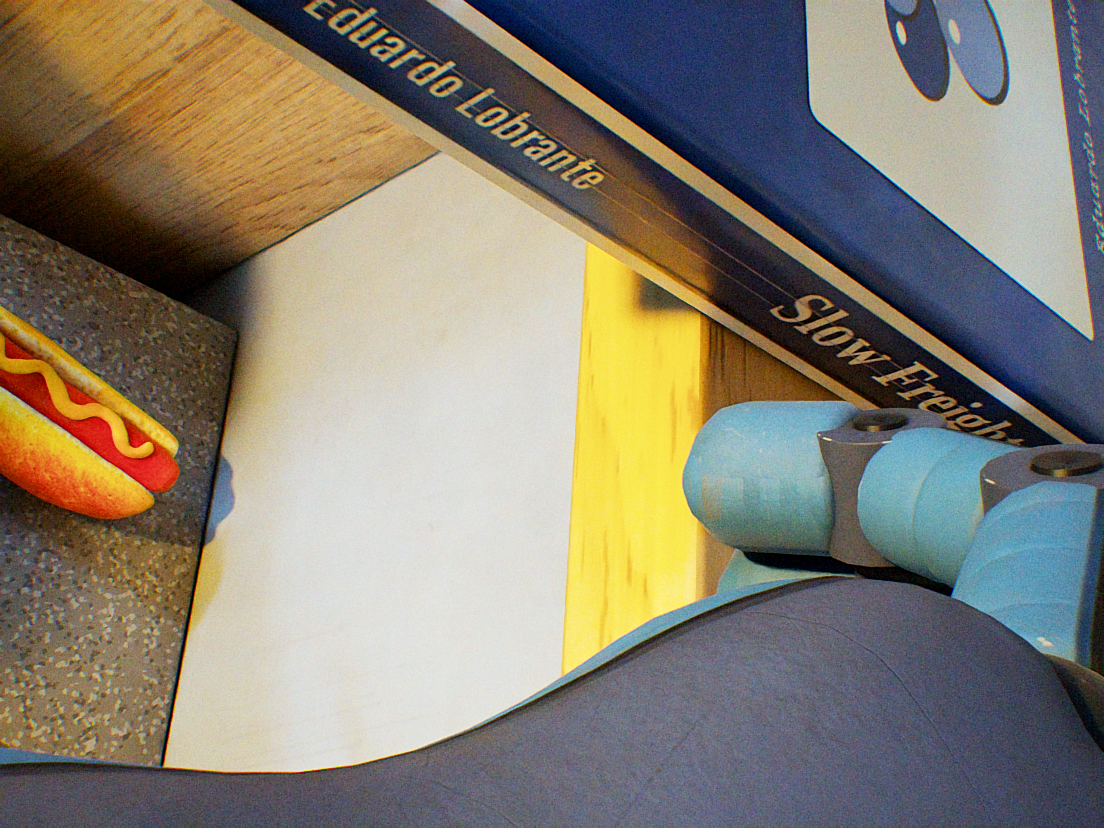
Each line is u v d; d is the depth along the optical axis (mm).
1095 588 93
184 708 671
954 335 194
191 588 698
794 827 66
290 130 687
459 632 561
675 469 183
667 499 182
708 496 142
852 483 134
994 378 203
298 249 757
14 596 633
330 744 589
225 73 655
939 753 70
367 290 697
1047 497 109
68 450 621
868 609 75
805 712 69
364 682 589
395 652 583
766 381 197
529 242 623
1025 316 210
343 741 584
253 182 725
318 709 603
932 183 199
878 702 71
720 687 70
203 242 775
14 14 630
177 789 63
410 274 677
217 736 645
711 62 165
